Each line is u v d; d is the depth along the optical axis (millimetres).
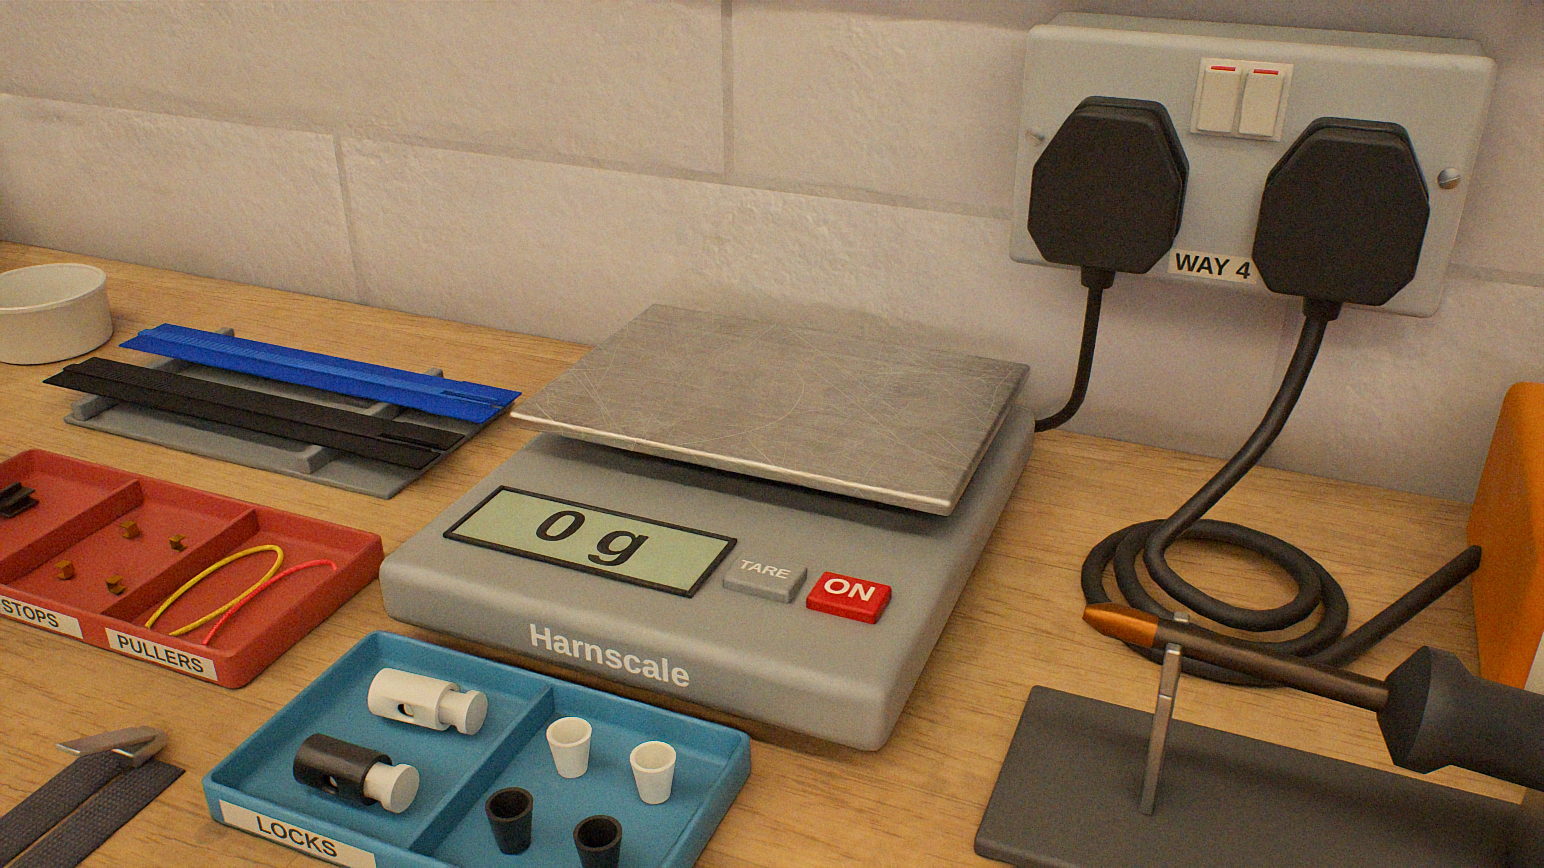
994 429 449
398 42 600
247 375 594
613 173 589
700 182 573
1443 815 345
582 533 419
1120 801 350
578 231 608
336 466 519
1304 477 517
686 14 539
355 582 442
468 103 600
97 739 358
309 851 338
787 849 343
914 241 544
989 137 513
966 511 433
